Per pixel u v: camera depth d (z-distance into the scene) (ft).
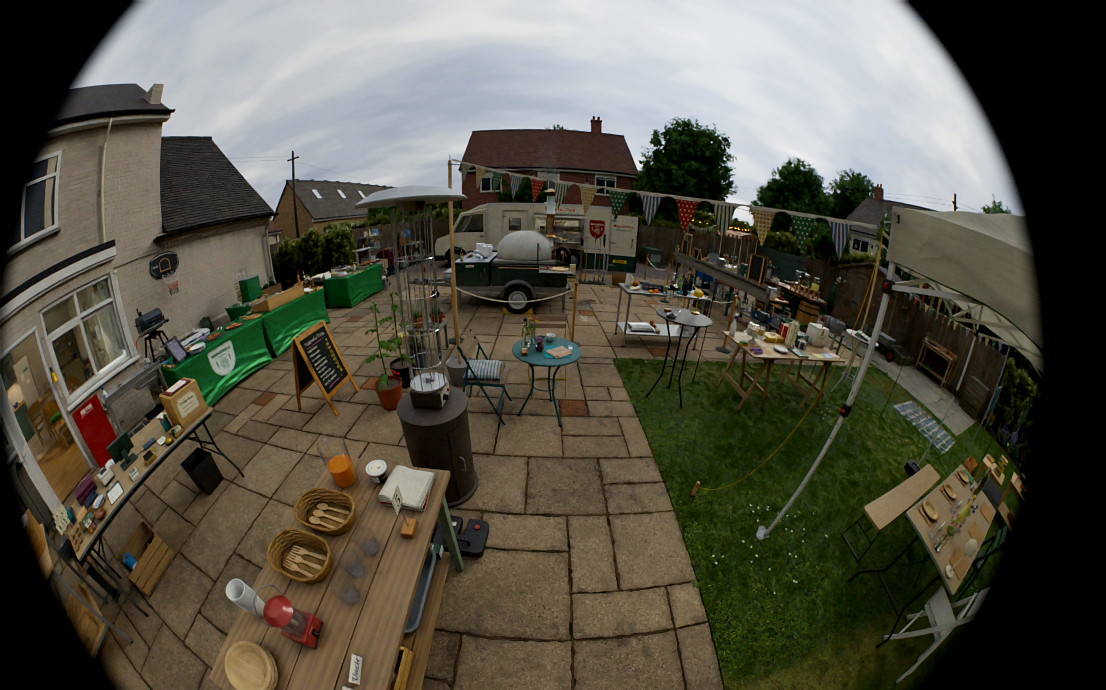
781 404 10.034
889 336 13.974
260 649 1.312
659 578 4.877
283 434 8.474
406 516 3.388
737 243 41.950
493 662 3.543
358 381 11.866
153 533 3.280
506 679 3.256
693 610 4.074
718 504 6.365
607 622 4.175
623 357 14.120
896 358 13.509
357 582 2.476
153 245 8.864
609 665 3.392
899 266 2.398
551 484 7.449
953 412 6.225
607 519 6.393
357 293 22.188
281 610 1.518
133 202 6.368
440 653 3.616
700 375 12.491
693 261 25.761
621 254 33.994
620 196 5.599
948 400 7.451
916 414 7.497
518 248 19.000
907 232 1.854
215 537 4.438
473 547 5.470
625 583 4.889
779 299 15.804
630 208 53.051
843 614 2.516
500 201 51.891
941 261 1.274
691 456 8.065
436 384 5.928
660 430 9.249
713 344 15.754
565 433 9.283
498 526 6.292
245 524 5.125
